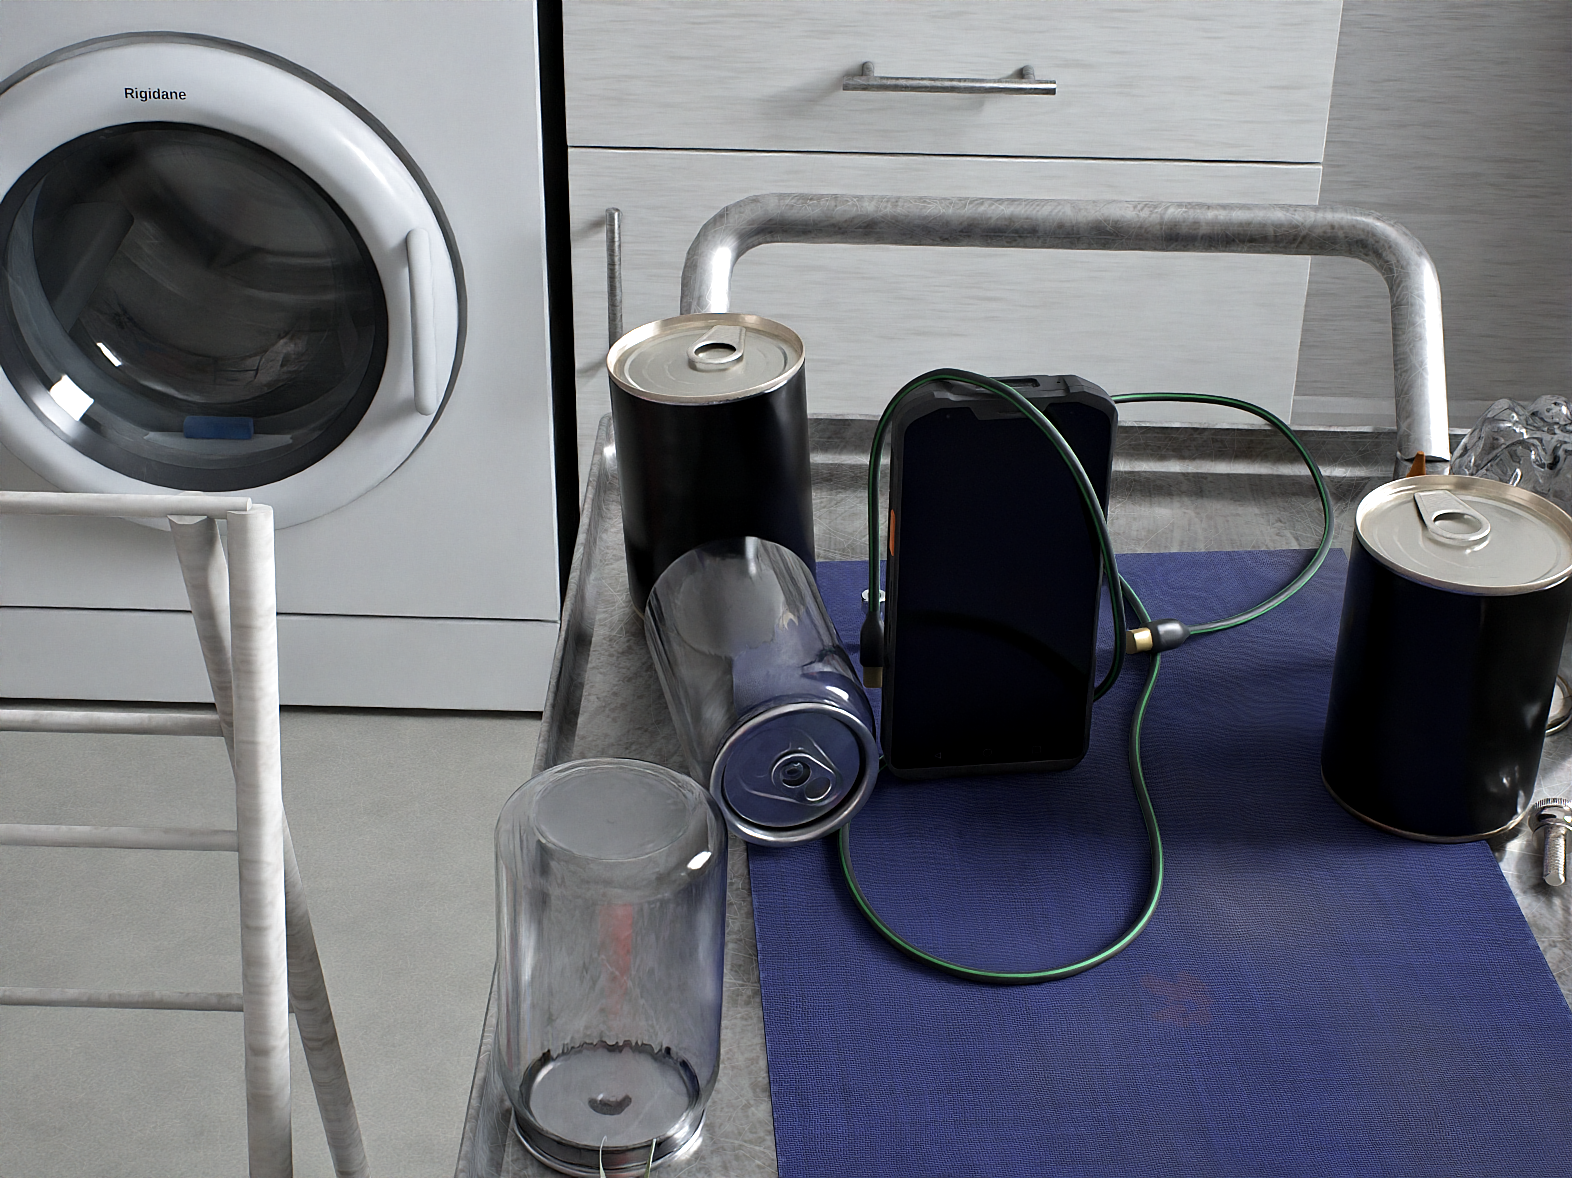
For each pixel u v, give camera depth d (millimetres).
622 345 1016
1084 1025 830
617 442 1005
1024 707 927
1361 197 2788
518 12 2085
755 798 892
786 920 874
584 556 1049
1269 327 2205
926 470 871
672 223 2171
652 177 2150
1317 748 963
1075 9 2066
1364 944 867
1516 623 867
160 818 2320
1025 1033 827
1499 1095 805
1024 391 864
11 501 776
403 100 2126
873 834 915
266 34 2100
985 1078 809
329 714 2462
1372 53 2705
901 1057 817
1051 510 886
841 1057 816
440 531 2339
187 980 2133
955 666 914
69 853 2275
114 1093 2018
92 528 2347
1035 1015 834
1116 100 2104
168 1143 1972
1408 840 916
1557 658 893
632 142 2135
